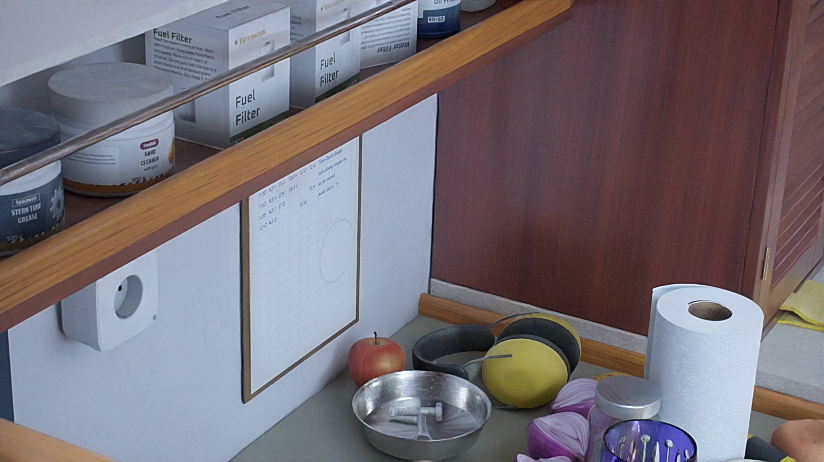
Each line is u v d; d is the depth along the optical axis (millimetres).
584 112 1829
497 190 1923
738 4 1696
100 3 776
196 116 1320
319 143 1344
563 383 1778
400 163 1880
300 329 1744
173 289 1525
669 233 1827
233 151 1237
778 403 1804
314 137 1334
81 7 763
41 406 1388
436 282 2011
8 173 1023
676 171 1797
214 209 1227
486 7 1733
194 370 1590
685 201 1804
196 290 1560
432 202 1980
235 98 1303
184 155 1304
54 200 1127
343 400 1807
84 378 1433
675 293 1632
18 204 1099
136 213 1140
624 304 1888
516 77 1858
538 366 1761
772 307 1894
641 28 1760
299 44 1296
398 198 1896
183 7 856
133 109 1190
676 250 1830
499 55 1620
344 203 1768
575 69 1817
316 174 1700
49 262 1067
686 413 1592
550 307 1941
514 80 1861
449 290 2005
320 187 1713
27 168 1037
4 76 746
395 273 1934
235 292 1624
